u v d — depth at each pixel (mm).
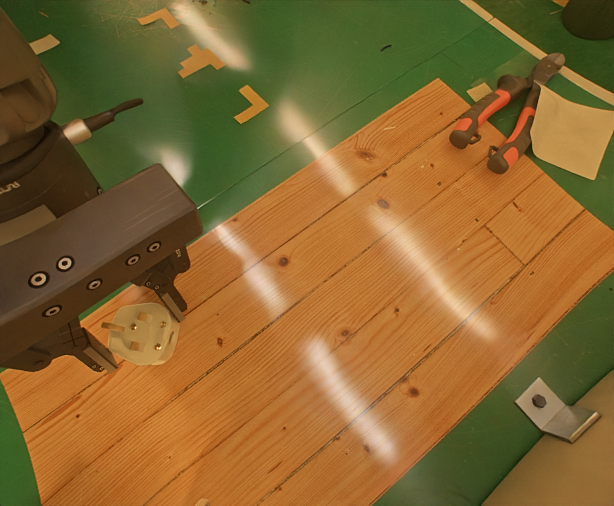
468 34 423
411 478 267
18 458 275
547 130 370
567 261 323
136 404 283
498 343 299
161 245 156
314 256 325
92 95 392
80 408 282
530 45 415
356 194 346
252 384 289
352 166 357
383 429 277
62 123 380
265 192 349
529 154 364
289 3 441
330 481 265
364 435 276
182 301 286
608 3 1398
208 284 317
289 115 380
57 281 130
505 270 320
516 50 413
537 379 287
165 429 277
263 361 295
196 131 374
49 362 227
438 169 356
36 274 130
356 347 298
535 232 333
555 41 1485
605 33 1452
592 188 350
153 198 150
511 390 287
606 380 283
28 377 291
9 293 126
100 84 398
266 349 298
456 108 381
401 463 269
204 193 349
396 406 283
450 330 303
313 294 313
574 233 332
